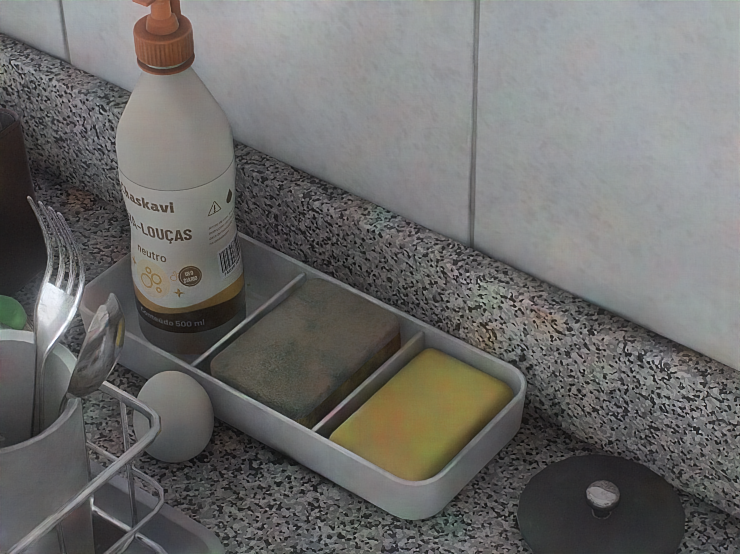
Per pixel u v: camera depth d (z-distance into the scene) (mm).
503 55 926
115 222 1165
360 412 993
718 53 842
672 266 931
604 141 914
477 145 972
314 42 1008
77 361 795
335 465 977
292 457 1000
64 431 838
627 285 958
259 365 1011
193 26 1065
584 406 996
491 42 926
